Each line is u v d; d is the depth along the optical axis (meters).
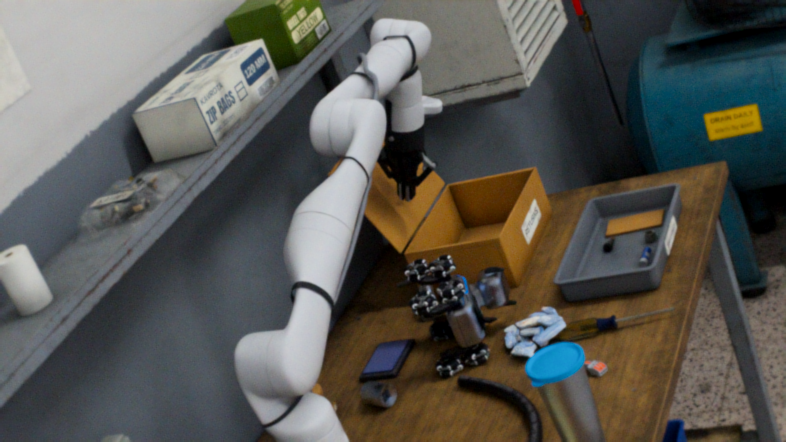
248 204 2.298
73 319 1.563
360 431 2.074
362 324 2.422
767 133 3.339
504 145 3.443
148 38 2.111
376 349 2.284
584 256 2.316
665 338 1.980
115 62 2.022
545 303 2.229
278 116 2.440
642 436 1.774
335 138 1.910
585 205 2.405
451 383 2.104
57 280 1.689
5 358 1.505
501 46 2.724
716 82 3.378
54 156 1.856
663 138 3.458
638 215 2.372
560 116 3.894
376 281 2.572
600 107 4.147
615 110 3.724
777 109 3.305
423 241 2.445
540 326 2.120
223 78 2.002
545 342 2.080
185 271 2.097
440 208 2.538
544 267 2.353
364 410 2.130
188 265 2.107
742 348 2.589
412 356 2.237
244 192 2.293
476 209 2.595
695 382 3.370
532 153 3.623
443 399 2.068
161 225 1.757
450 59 2.781
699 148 3.430
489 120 3.379
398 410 2.090
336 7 2.539
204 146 1.966
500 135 3.430
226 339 2.166
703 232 2.240
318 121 1.916
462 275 2.347
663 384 1.869
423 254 2.355
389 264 2.623
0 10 1.799
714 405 3.244
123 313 1.937
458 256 2.329
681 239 2.248
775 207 4.063
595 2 3.969
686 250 2.206
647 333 2.013
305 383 1.674
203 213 2.170
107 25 2.018
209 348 2.118
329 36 2.281
